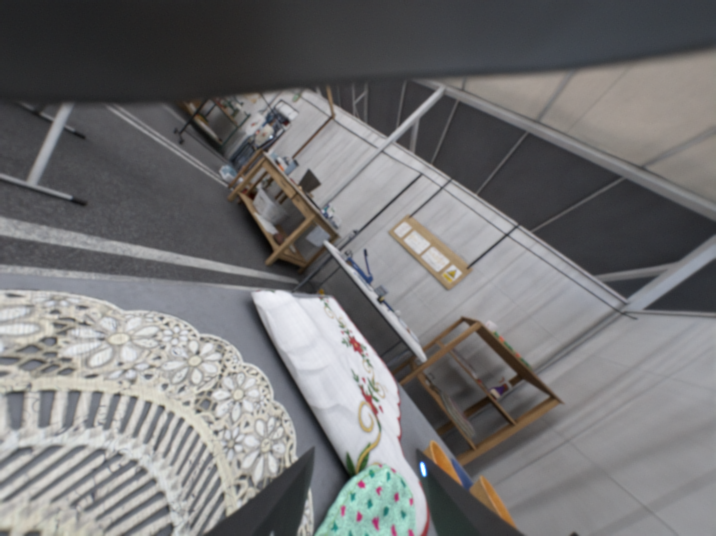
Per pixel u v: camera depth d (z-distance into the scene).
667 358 0.969
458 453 1.401
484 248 1.841
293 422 0.138
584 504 0.764
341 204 2.537
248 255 1.607
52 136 0.630
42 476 0.054
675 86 1.091
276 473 0.104
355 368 0.279
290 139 3.183
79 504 0.055
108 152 1.064
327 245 1.617
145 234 0.877
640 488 0.696
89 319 0.087
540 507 0.851
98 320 0.089
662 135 1.291
